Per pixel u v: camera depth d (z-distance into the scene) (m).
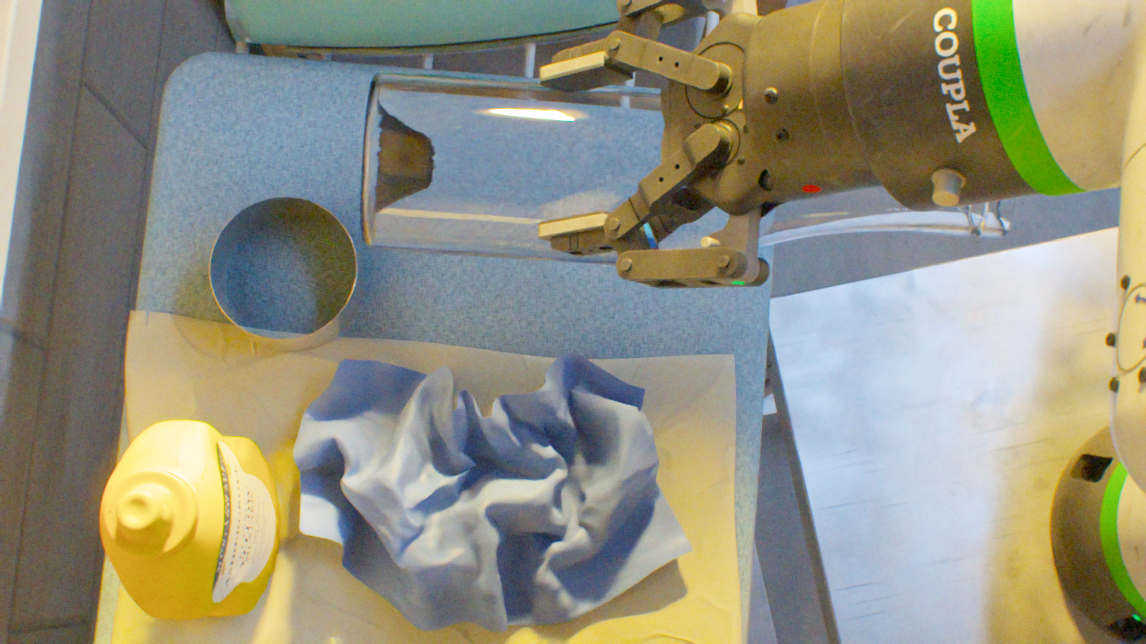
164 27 1.435
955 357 1.059
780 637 1.760
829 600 1.036
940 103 0.556
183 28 1.502
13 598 1.157
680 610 0.895
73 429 1.267
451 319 0.918
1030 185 0.567
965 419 1.053
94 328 1.300
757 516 1.778
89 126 1.242
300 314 0.918
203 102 0.935
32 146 1.117
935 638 1.032
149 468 0.749
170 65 1.467
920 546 1.041
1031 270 1.068
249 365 0.912
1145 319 0.470
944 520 1.043
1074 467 1.037
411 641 0.891
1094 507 0.993
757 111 0.612
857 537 1.041
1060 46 0.525
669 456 0.908
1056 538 1.032
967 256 1.823
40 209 1.145
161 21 1.423
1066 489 1.031
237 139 0.932
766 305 0.925
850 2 0.579
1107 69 0.519
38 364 1.169
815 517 1.043
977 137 0.556
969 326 1.062
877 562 1.039
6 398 1.107
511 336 0.917
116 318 1.361
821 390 1.055
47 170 1.152
